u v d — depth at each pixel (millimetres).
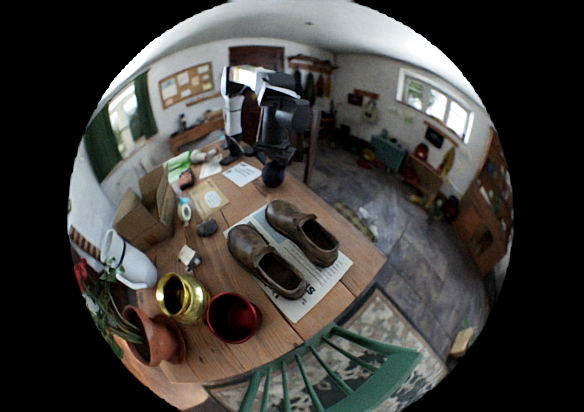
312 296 255
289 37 844
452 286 666
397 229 1235
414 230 1213
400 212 1389
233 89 305
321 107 2510
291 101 202
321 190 1606
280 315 234
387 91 1380
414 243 1108
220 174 547
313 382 441
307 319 228
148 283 205
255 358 169
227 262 306
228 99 338
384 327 657
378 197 1549
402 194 1615
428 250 1031
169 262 289
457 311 422
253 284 276
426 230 1202
